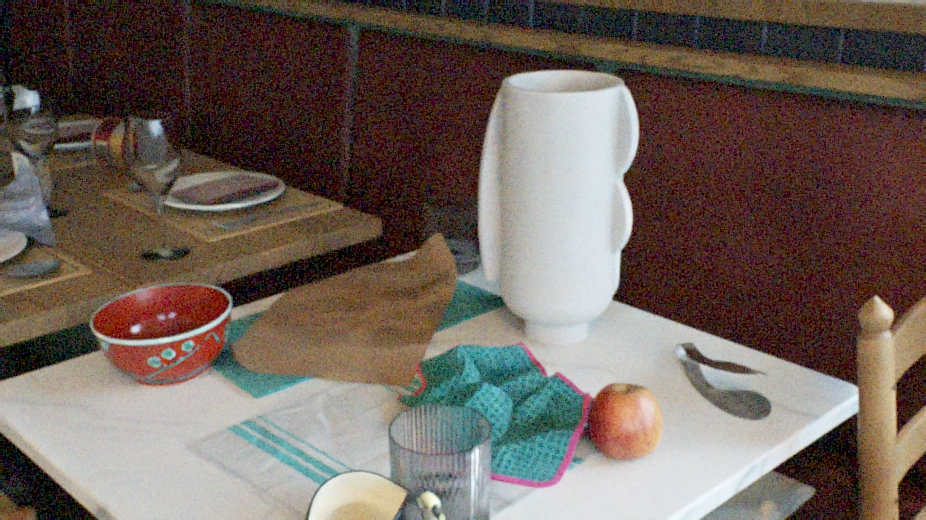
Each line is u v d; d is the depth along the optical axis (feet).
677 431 3.324
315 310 4.223
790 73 4.696
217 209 5.505
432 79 6.615
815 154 4.806
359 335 3.988
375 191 7.196
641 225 5.567
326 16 7.115
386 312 4.196
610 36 5.685
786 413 3.436
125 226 5.311
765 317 5.103
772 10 4.908
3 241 4.920
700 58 5.014
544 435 3.144
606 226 3.727
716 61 4.954
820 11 4.743
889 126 4.552
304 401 3.525
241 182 5.693
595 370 3.731
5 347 6.919
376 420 3.395
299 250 5.087
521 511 2.914
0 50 12.184
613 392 3.110
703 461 3.158
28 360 9.552
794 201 4.910
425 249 4.621
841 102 4.697
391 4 6.962
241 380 3.653
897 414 4.702
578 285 3.742
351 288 4.444
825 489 4.692
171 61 8.974
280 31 7.753
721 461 3.158
